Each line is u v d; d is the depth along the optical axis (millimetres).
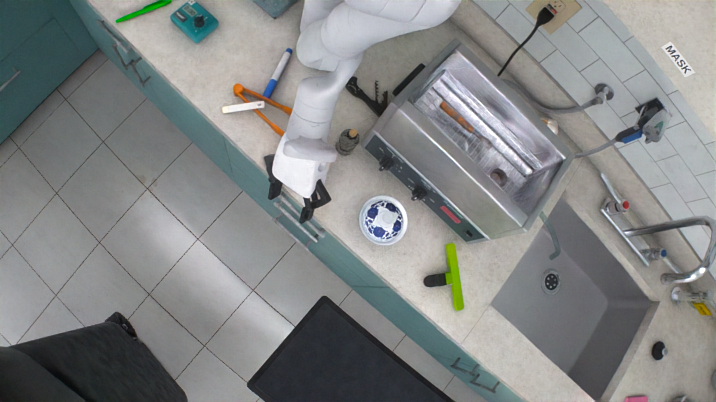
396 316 1482
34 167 1521
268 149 891
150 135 1680
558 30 869
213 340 1614
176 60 871
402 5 351
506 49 1014
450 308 932
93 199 1575
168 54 868
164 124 1702
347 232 904
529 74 1026
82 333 1023
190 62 878
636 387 1031
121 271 1563
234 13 922
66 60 1445
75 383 774
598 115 976
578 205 1072
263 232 1737
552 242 1301
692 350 1111
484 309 951
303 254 1763
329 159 720
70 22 1316
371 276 1202
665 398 1055
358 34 495
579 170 1086
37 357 698
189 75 873
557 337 1253
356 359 1736
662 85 771
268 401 1621
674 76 443
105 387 905
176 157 1695
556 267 1290
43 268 1471
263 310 1685
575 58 896
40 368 661
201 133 1313
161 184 1662
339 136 935
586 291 1307
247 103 871
